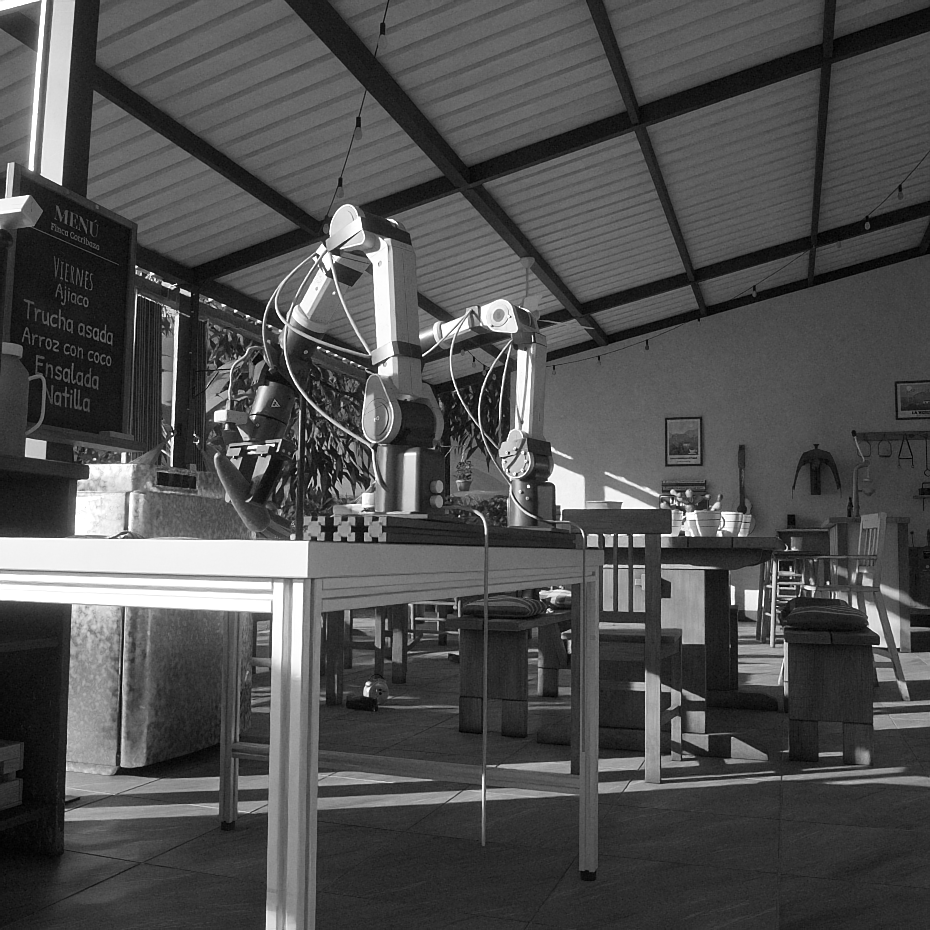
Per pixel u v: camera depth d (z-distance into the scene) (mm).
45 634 2124
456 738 3513
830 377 9775
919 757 3207
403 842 2237
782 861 2110
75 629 2877
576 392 10678
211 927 1703
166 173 5360
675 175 6777
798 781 2870
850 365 9718
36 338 2471
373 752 3247
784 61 5413
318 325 1360
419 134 5275
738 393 10077
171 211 5819
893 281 9645
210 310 7398
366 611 10878
